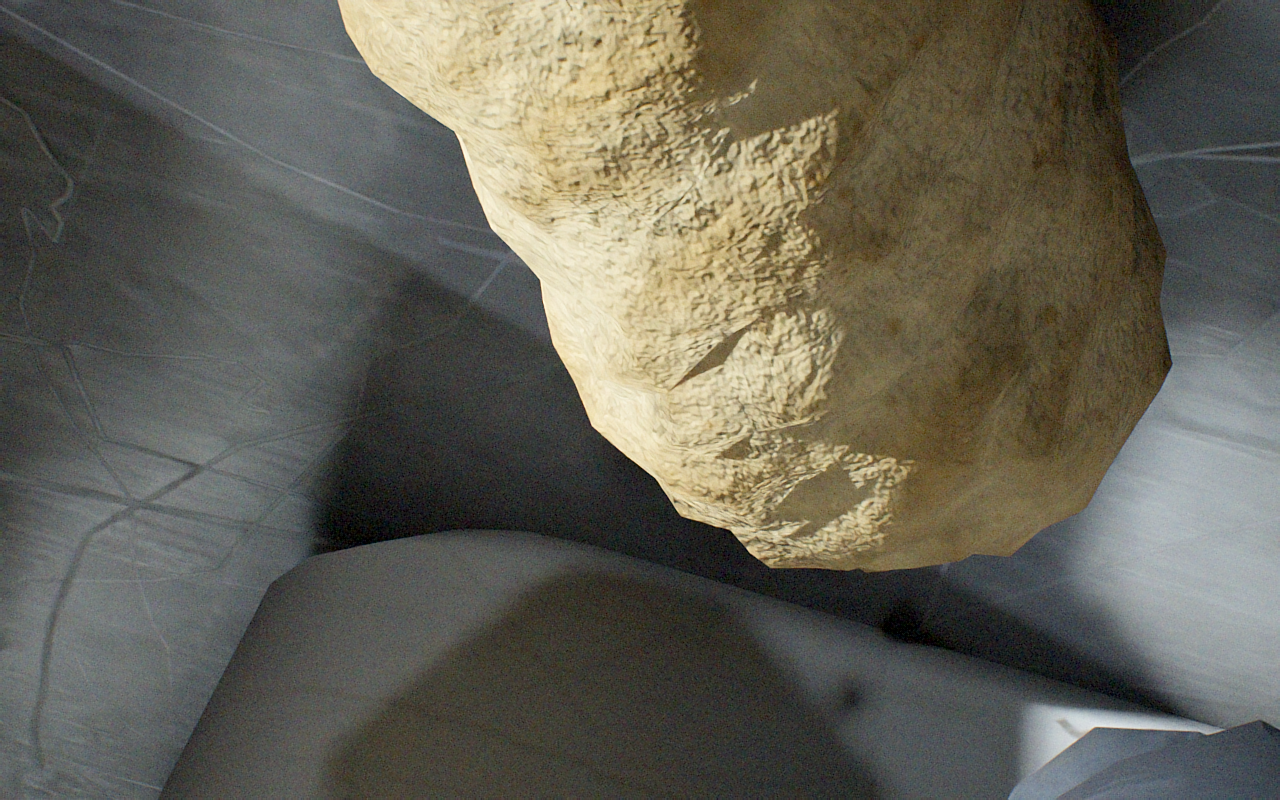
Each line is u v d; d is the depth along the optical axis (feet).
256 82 0.568
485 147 0.429
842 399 0.442
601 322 0.455
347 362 0.634
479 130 0.424
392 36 0.423
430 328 0.616
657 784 0.616
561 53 0.404
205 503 0.695
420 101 0.434
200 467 0.683
